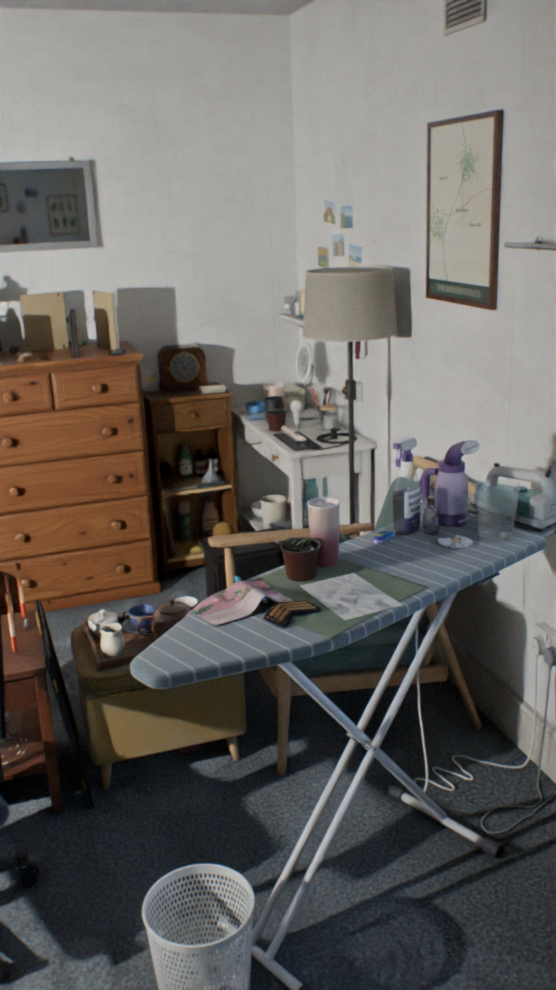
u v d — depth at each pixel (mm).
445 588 2092
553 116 2438
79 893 2444
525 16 2500
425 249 3226
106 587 4199
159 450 4546
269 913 2230
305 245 4389
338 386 4209
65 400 3905
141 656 1822
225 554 3300
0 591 4045
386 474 3810
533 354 2670
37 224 4086
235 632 1909
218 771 2943
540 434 2688
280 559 3533
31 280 4159
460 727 3135
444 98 2969
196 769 2958
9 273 4121
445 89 2955
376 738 2292
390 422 3703
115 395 3967
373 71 3442
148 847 2608
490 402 2936
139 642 2910
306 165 4239
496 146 2678
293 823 2686
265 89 4251
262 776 2909
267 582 2149
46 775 2956
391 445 3723
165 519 4409
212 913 2163
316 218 4204
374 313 3273
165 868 2524
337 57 3744
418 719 3192
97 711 2754
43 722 2668
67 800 2828
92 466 4021
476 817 2682
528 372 2706
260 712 3272
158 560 4666
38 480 3962
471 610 3242
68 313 4250
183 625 1949
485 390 2956
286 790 2836
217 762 2991
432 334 3257
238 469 4667
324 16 3818
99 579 4177
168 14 4032
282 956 2217
